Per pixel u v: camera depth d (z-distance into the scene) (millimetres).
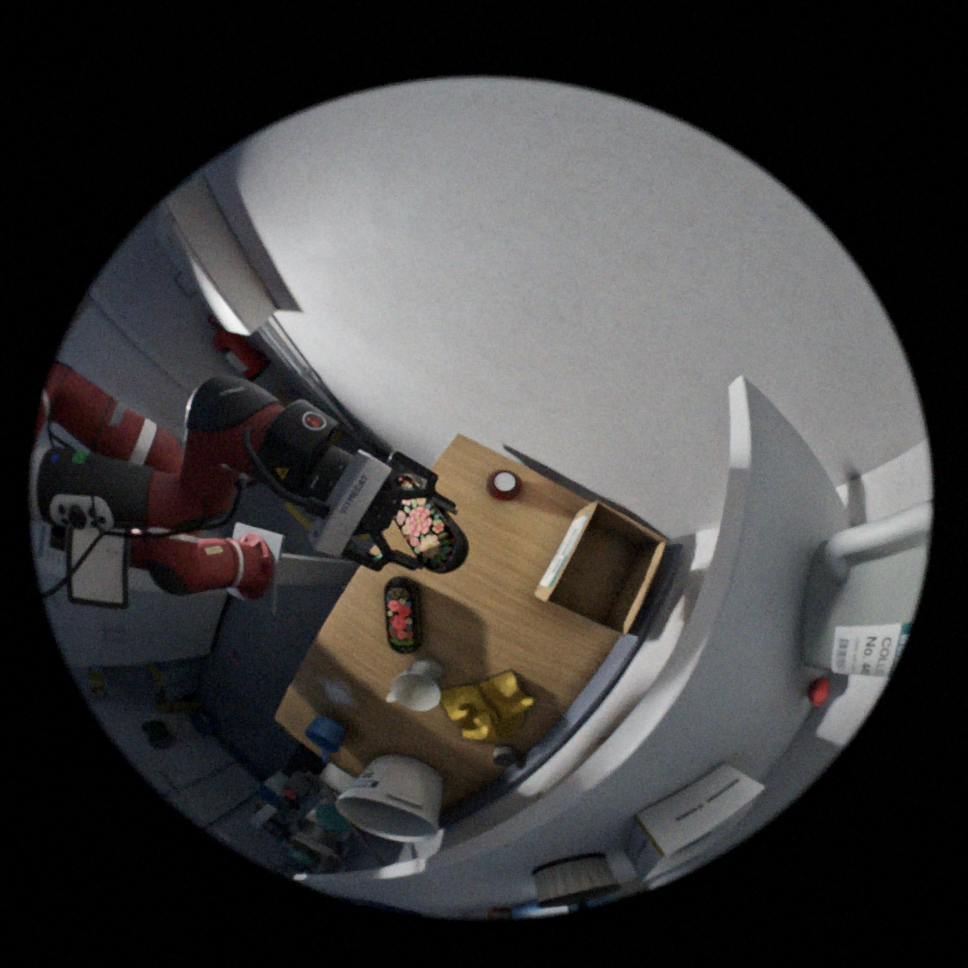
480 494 532
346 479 183
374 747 355
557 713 387
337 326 442
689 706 54
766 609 62
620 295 163
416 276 247
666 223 69
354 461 188
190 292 358
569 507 519
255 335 719
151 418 573
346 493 176
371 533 259
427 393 560
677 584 395
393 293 293
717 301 103
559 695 401
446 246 186
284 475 192
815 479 80
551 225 123
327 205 124
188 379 684
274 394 1251
